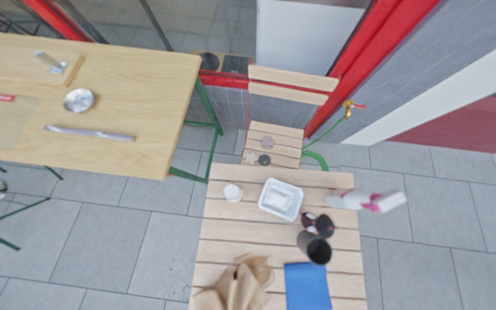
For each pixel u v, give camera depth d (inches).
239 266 20.27
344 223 22.00
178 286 42.85
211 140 55.53
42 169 47.33
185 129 56.59
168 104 23.47
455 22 17.71
